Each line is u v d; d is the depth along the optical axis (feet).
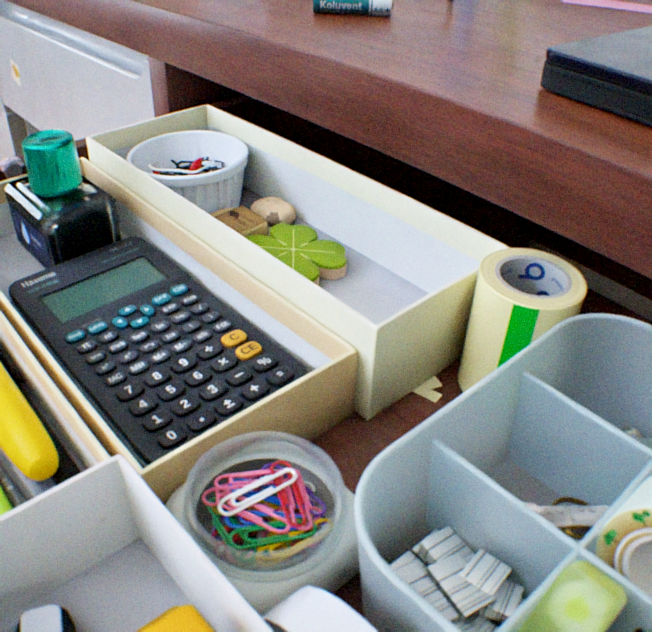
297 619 0.517
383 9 1.284
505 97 0.902
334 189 1.227
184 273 1.089
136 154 1.329
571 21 1.396
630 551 0.581
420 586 0.634
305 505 0.681
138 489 0.629
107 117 1.812
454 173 0.930
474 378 0.924
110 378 0.879
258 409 0.761
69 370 0.907
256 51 1.155
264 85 1.178
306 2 1.408
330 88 1.050
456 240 1.047
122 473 0.657
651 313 2.940
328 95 1.061
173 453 0.696
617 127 0.831
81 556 0.678
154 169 1.317
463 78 0.967
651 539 0.560
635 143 0.788
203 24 1.244
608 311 0.907
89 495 0.642
